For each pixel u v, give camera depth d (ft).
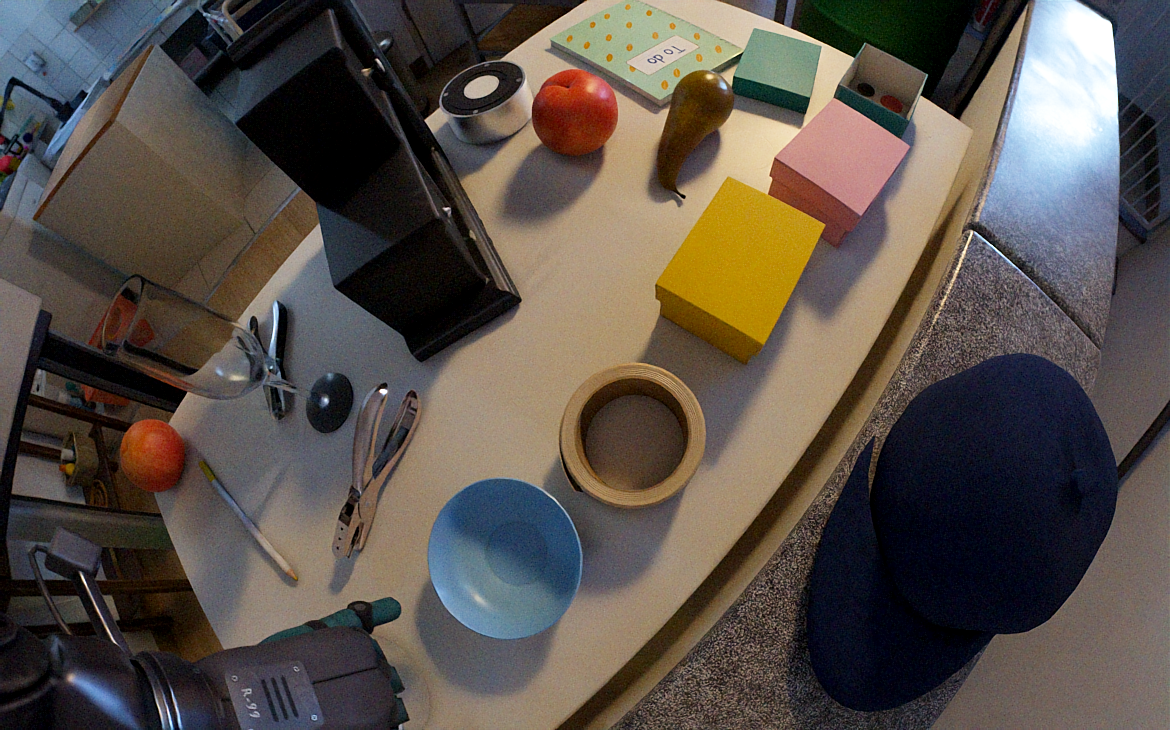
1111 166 0.794
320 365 1.293
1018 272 0.792
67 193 3.114
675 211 1.228
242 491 1.216
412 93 4.750
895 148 0.975
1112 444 2.515
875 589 0.637
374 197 0.949
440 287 1.091
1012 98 0.947
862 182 0.961
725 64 1.373
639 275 1.185
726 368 1.068
